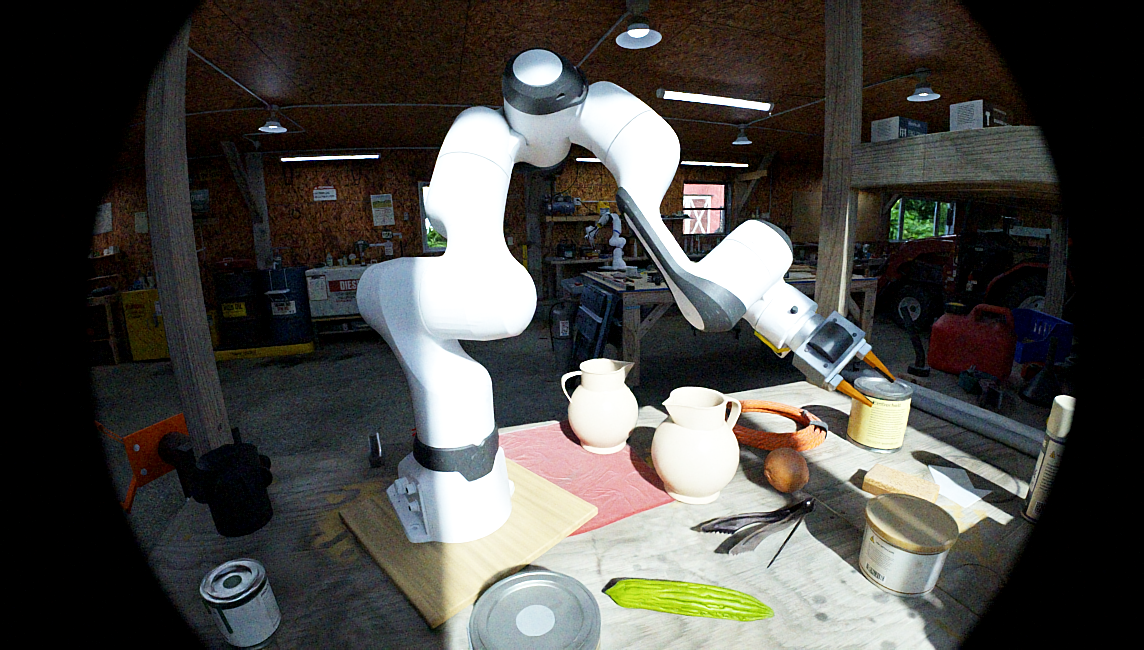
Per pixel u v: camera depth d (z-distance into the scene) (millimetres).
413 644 440
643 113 619
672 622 470
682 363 4543
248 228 5373
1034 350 1236
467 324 524
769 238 577
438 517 584
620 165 630
